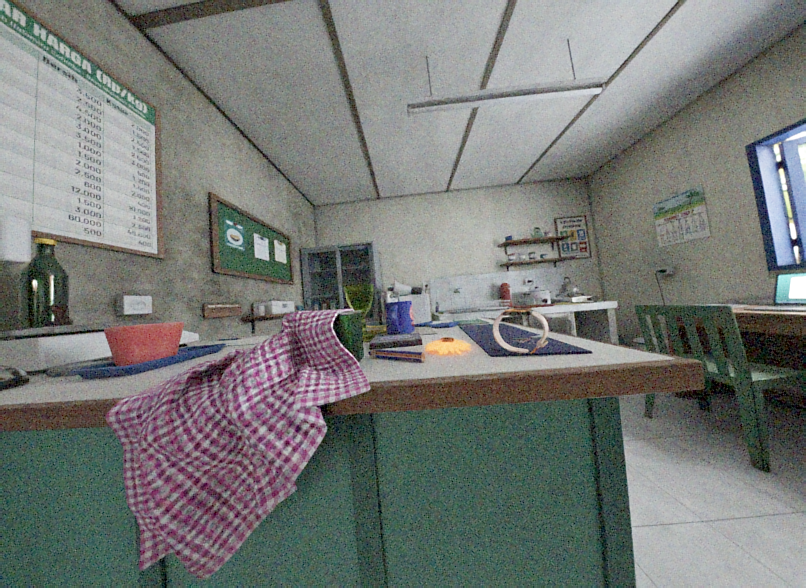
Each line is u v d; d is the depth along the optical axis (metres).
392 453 0.270
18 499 0.298
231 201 1.299
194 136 1.084
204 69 1.036
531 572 0.254
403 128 1.520
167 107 0.959
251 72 1.072
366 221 2.507
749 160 1.218
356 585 0.266
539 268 2.372
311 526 0.272
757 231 1.221
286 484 0.162
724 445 0.935
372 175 2.038
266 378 0.202
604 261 2.269
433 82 1.207
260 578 0.273
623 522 0.243
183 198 1.005
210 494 0.192
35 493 0.297
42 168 0.590
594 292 2.327
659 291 1.780
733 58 1.143
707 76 1.250
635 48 1.083
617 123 1.607
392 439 0.270
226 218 1.237
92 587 0.286
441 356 0.285
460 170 2.084
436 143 1.694
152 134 0.883
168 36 0.894
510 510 0.259
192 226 1.039
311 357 0.252
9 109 0.538
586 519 0.253
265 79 1.113
